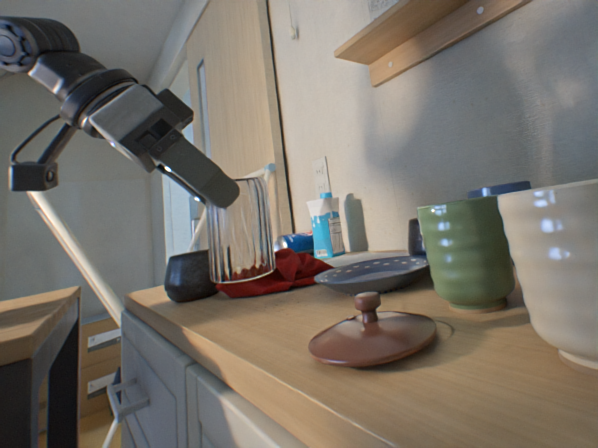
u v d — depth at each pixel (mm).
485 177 592
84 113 298
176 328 367
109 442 1089
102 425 1932
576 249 143
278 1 1169
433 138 676
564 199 146
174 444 340
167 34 2415
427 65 687
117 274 2645
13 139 2460
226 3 1413
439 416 136
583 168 479
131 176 2857
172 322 381
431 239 262
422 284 367
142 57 2656
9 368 247
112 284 2612
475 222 245
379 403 152
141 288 2720
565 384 145
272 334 275
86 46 2415
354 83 860
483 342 198
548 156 514
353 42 685
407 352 184
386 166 775
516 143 551
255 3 1197
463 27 607
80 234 2563
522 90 544
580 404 131
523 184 398
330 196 824
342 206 896
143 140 292
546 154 516
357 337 199
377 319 220
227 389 254
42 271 2393
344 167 890
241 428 214
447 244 250
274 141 1100
